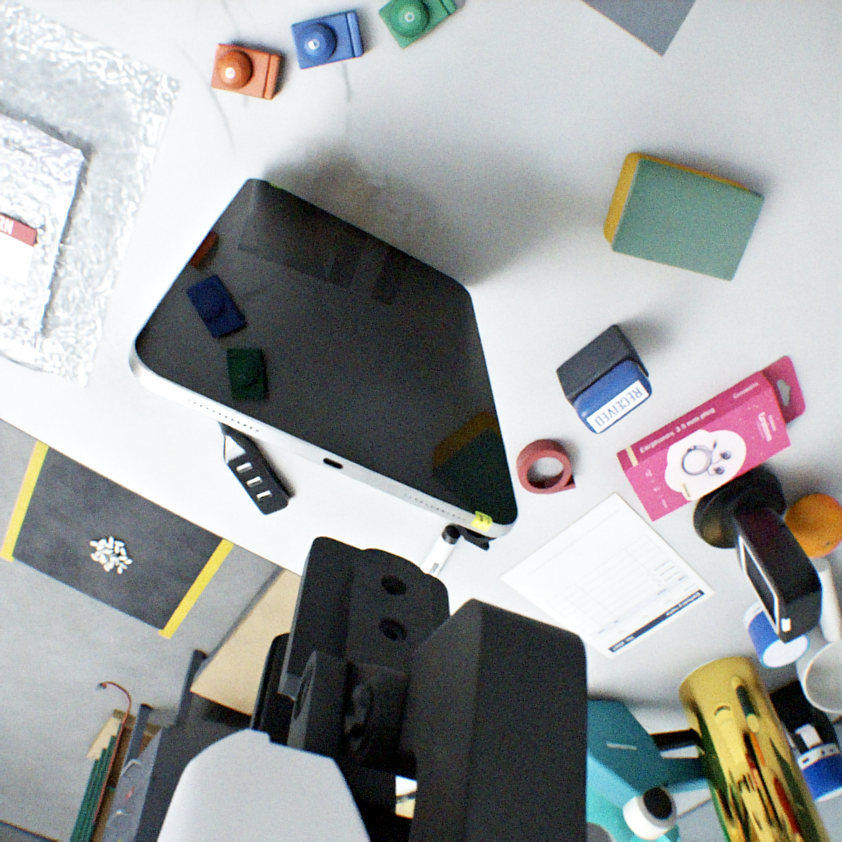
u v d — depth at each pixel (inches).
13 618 82.40
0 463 67.47
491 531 10.67
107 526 72.20
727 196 15.91
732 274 17.12
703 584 26.08
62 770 106.79
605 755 27.45
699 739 27.59
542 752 2.09
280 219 15.50
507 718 2.13
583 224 17.87
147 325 9.78
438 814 2.04
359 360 12.33
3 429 64.94
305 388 10.73
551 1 14.68
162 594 78.46
